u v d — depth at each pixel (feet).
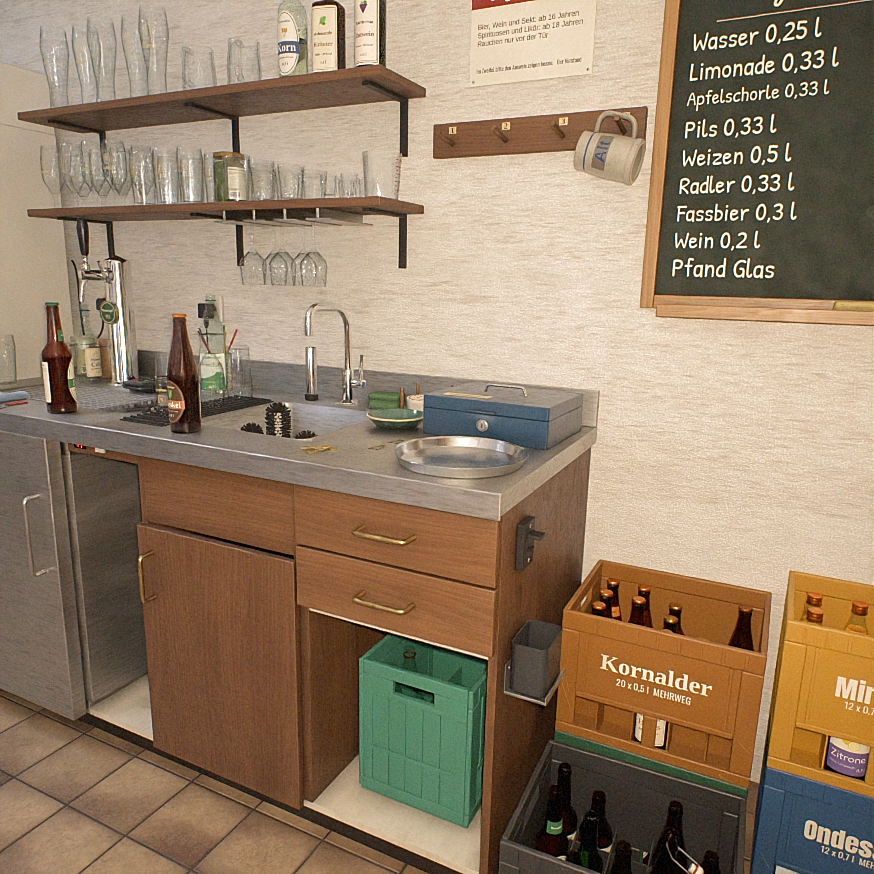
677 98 4.921
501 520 4.017
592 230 5.397
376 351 6.476
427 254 6.061
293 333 6.866
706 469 5.347
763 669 4.352
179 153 7.088
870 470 4.855
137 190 7.439
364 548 4.417
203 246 7.174
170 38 6.870
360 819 5.012
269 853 5.185
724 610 5.388
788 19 4.544
